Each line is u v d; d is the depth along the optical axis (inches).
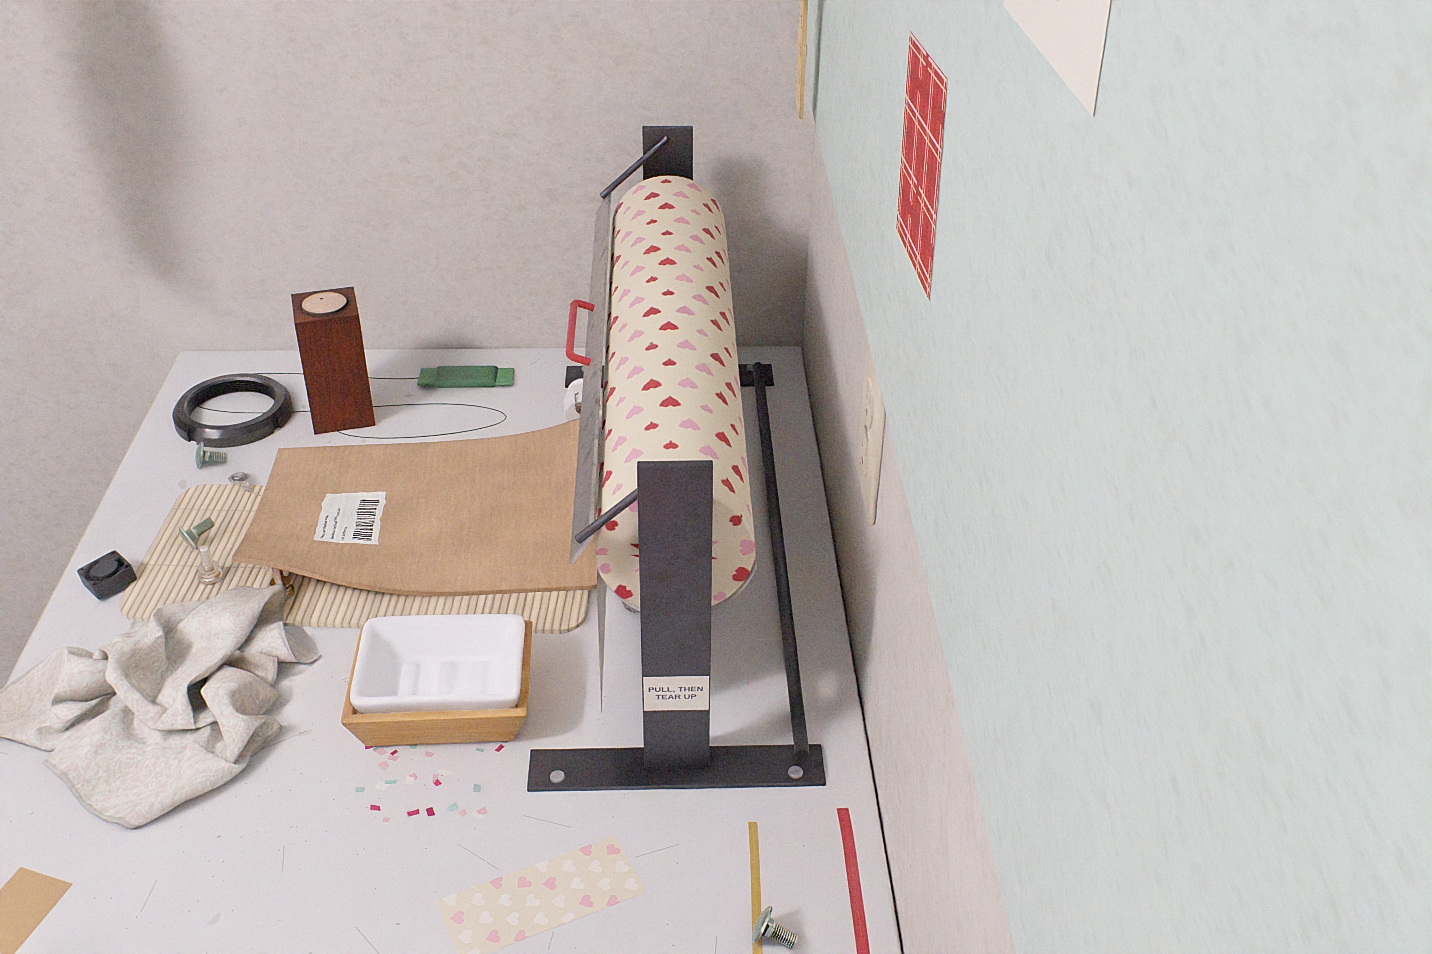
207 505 46.83
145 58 48.69
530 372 54.29
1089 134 15.80
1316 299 10.34
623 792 37.29
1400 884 9.20
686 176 49.27
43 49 48.35
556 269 54.04
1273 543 11.13
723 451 35.76
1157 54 13.59
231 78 49.23
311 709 39.56
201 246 52.88
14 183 51.12
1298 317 10.64
